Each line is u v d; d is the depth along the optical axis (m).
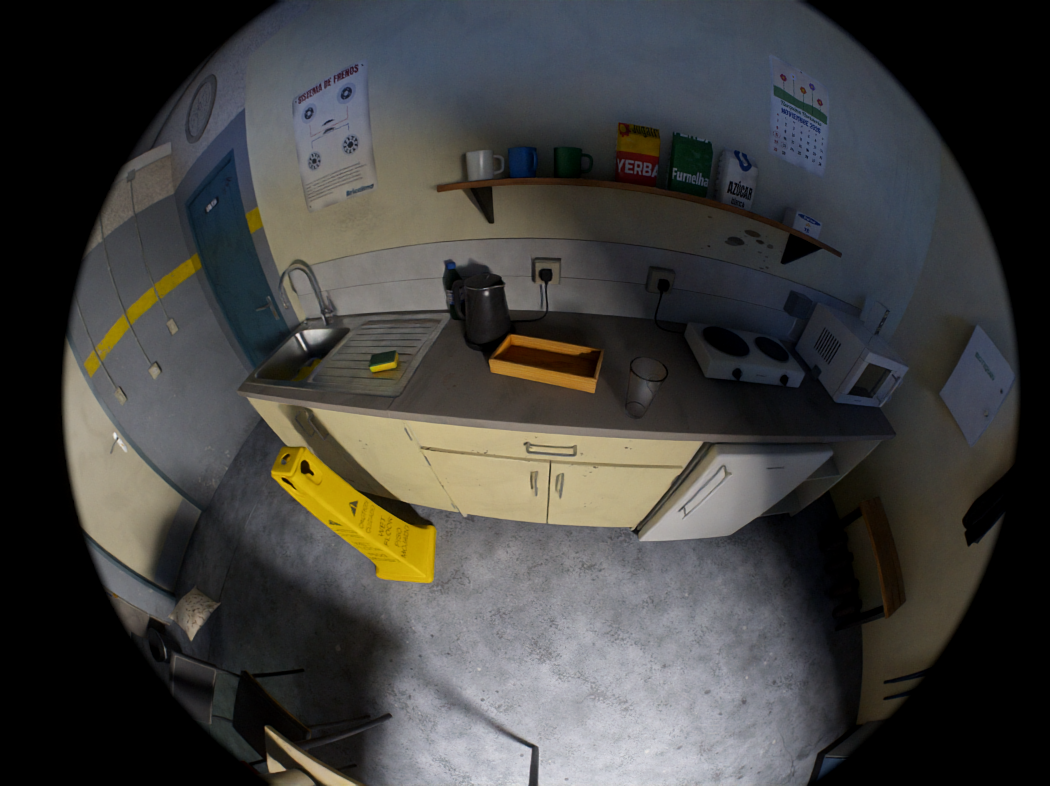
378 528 0.859
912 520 0.477
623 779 0.328
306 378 0.803
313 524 1.216
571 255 0.917
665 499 0.986
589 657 0.849
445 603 1.021
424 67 0.423
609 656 0.845
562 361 0.831
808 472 0.698
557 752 0.490
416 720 0.559
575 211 0.809
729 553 1.138
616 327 1.004
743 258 0.814
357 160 0.654
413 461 0.937
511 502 1.090
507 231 0.880
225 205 0.634
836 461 0.935
